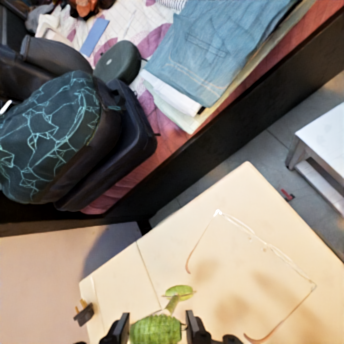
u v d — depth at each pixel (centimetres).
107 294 38.6
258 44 33.0
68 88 36.8
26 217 47.1
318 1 37.9
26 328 40.5
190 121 43.2
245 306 25.2
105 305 38.2
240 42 33.6
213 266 28.6
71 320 47.6
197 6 41.2
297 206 68.5
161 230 35.1
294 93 63.1
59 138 33.8
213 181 88.3
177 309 30.1
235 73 34.6
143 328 13.4
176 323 13.5
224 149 73.1
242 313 25.2
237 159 84.6
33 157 35.1
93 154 37.6
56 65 56.4
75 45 94.6
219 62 36.0
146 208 84.7
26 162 35.7
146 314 32.9
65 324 46.2
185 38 40.6
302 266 23.0
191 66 39.2
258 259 25.6
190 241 31.5
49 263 52.4
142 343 12.9
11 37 107.1
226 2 36.0
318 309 21.4
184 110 41.7
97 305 39.5
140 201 73.7
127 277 36.9
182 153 58.0
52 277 50.7
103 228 76.0
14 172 37.4
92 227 72.1
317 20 41.9
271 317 23.5
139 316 33.5
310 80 61.0
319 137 38.8
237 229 28.0
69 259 57.4
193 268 30.2
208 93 36.4
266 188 27.1
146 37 62.5
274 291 23.9
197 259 30.2
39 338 41.1
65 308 48.3
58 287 50.2
